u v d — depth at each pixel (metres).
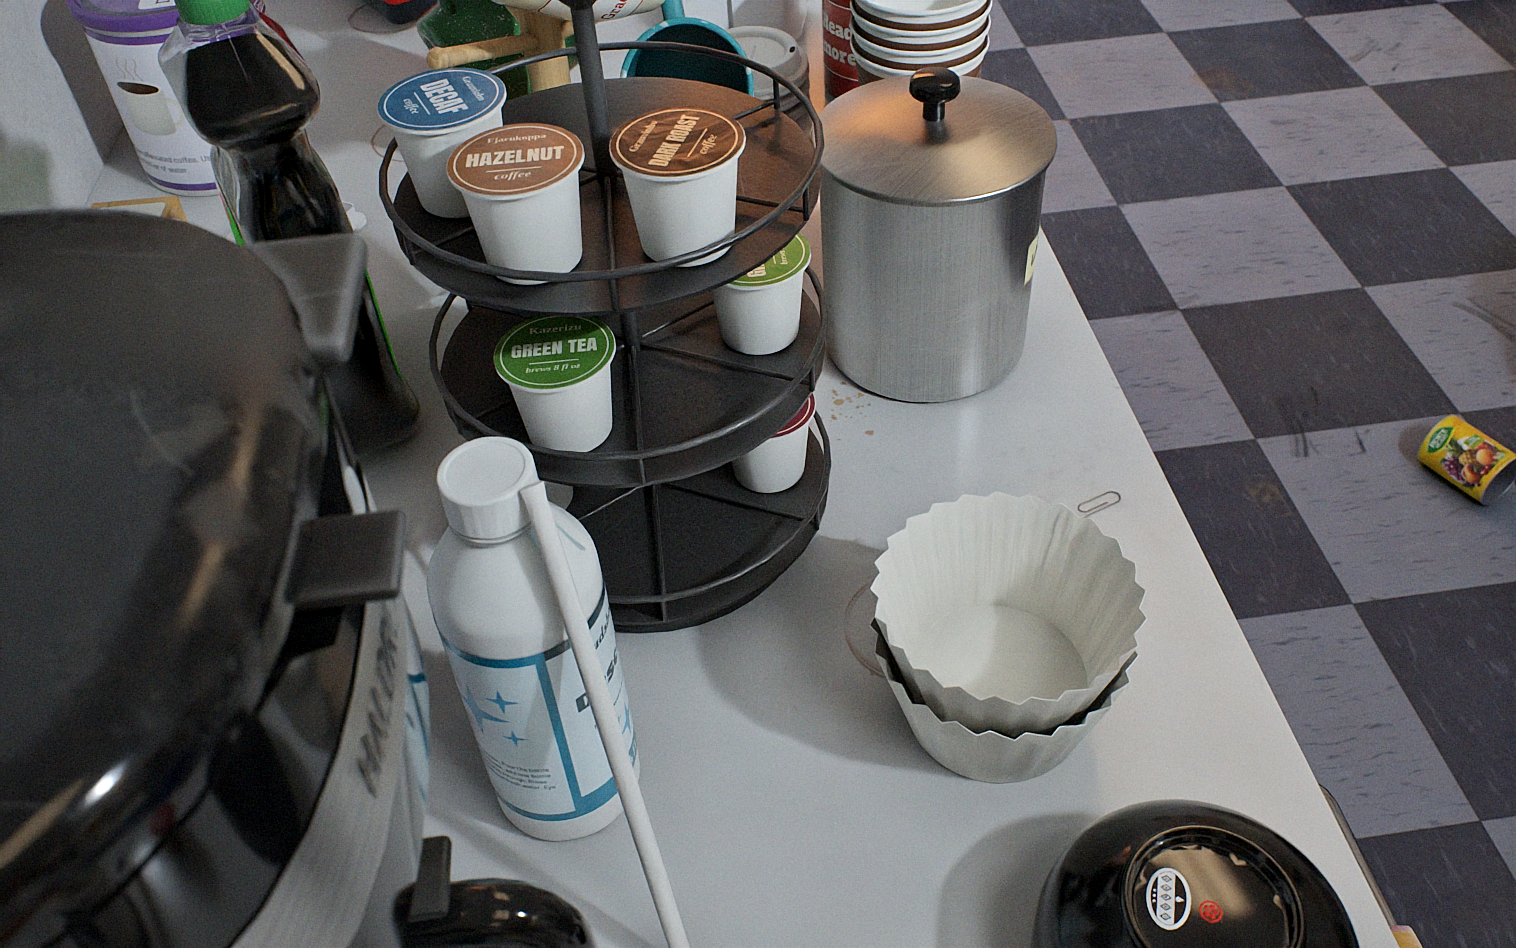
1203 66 2.638
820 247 0.867
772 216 0.494
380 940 0.268
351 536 0.254
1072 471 0.703
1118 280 2.130
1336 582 1.649
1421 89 2.530
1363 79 2.568
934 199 0.646
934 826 0.552
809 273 0.620
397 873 0.277
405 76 1.073
